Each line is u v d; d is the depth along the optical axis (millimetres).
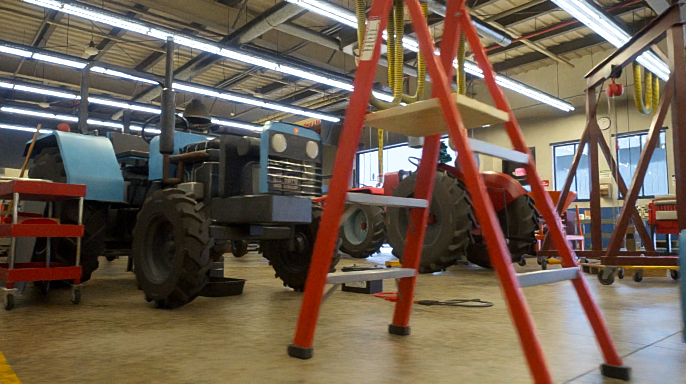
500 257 1299
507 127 1806
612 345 1543
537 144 13399
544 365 1190
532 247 11098
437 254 5544
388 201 1899
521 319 1240
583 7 6715
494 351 1878
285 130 3080
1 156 18703
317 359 1744
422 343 2012
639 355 1825
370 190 9158
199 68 10093
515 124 1787
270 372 1576
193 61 10055
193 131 16770
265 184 2939
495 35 8528
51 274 2978
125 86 13946
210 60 9646
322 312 2810
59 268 3012
